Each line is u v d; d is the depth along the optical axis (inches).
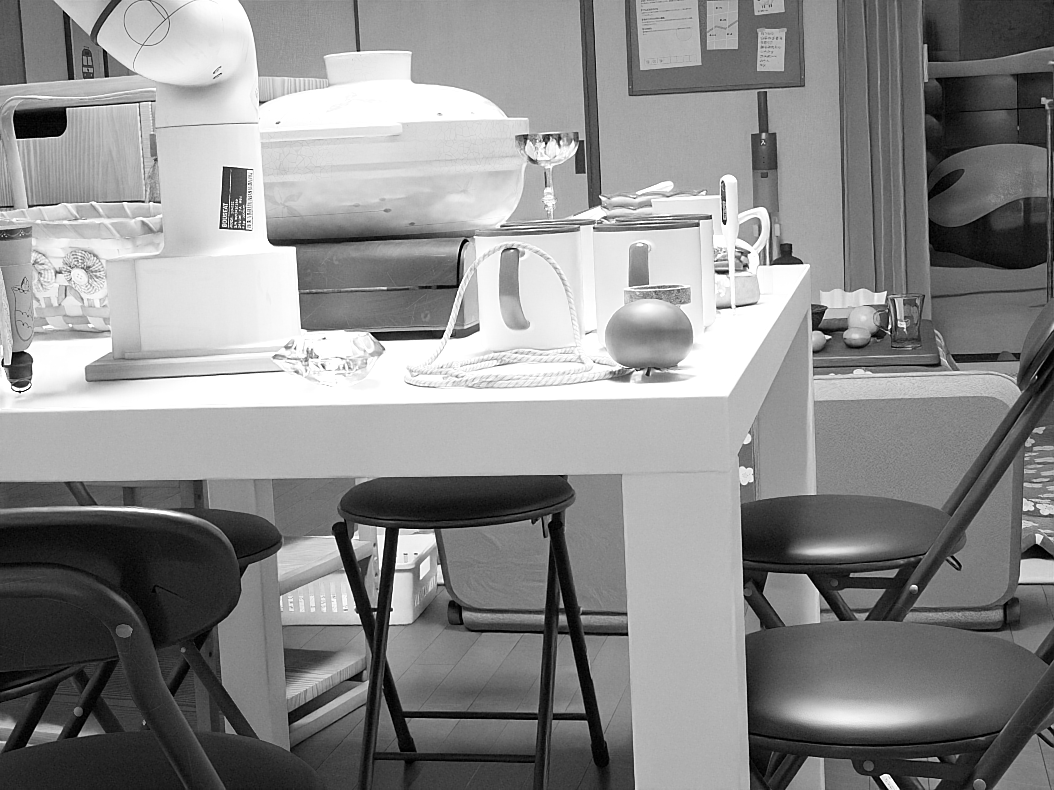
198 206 54.40
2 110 70.56
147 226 67.35
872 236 235.15
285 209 64.03
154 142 77.49
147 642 37.00
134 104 94.23
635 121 245.53
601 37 244.90
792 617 89.76
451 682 117.63
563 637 127.32
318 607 133.68
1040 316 78.40
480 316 55.29
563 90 247.30
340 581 133.01
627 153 246.34
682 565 44.48
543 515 87.29
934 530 75.10
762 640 58.38
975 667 54.23
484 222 66.06
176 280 53.77
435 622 133.27
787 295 71.56
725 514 44.09
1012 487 117.60
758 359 53.92
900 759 52.19
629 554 44.71
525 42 247.44
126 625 36.33
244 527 82.03
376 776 100.18
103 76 250.34
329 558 109.58
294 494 189.07
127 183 95.08
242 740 51.24
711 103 243.19
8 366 50.24
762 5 239.80
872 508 78.10
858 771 52.86
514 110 249.01
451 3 248.73
